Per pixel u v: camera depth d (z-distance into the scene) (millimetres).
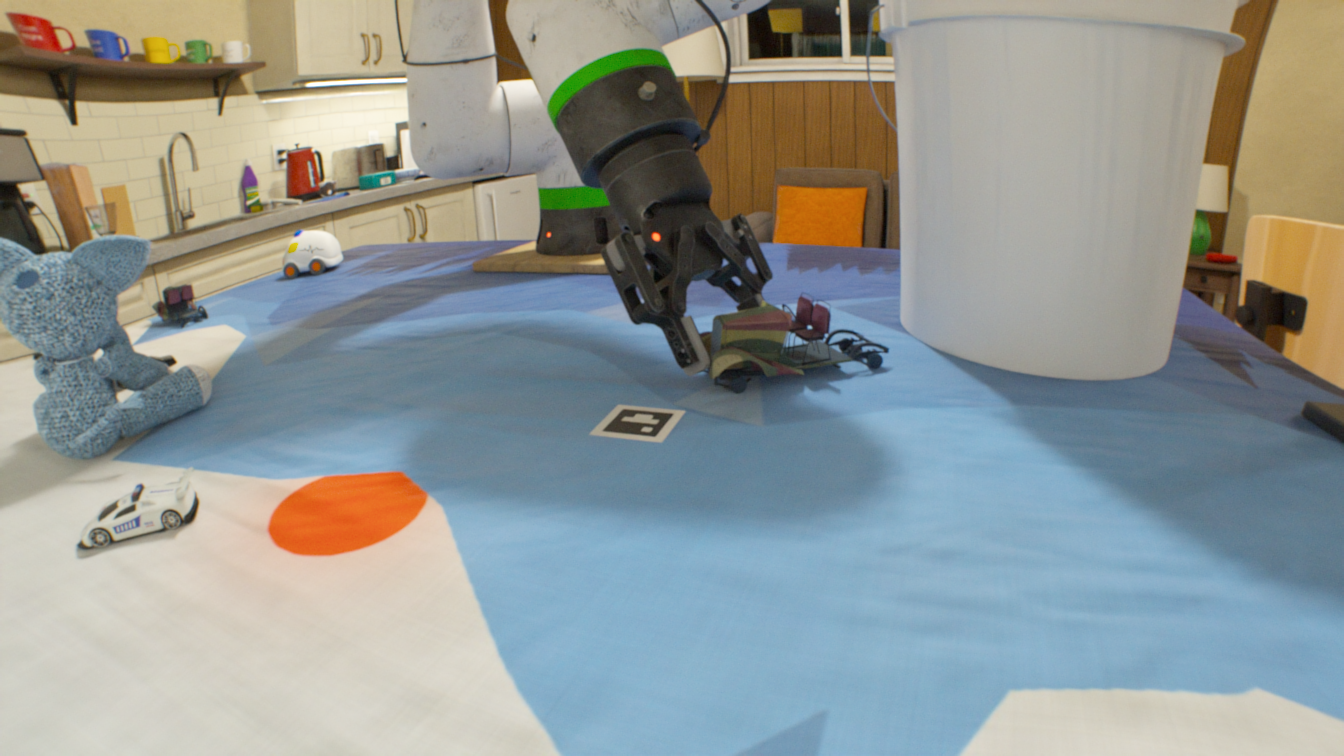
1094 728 178
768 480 354
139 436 436
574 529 318
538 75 476
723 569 284
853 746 190
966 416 413
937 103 461
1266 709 173
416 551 302
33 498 342
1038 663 211
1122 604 231
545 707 213
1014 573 262
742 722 204
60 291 358
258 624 244
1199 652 198
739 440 400
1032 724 185
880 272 812
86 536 285
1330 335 843
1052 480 330
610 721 207
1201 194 2297
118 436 416
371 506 341
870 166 3108
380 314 740
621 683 224
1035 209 428
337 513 334
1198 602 223
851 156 3124
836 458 372
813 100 3085
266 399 500
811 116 3119
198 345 685
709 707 211
